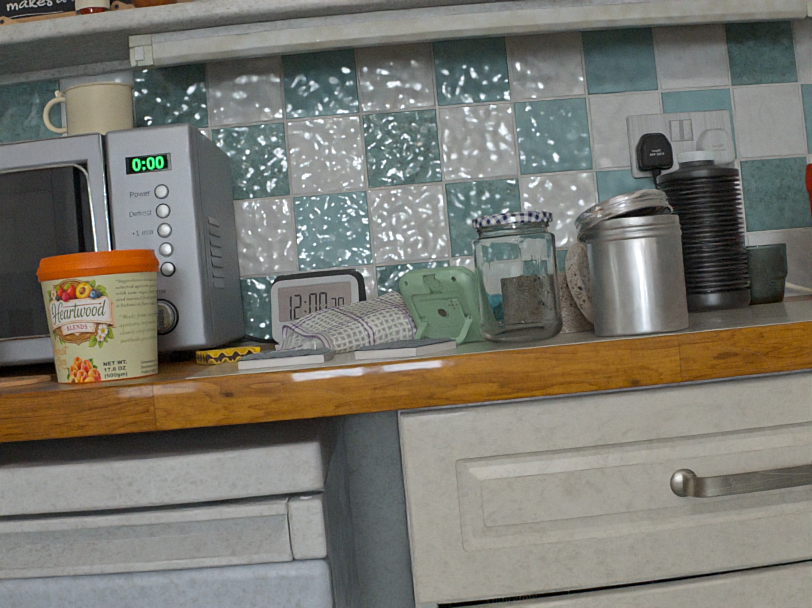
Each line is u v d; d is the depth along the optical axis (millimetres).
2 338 1191
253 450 963
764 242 1567
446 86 1549
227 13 1346
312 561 966
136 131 1197
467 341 1117
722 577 977
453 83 1549
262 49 1386
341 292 1390
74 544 980
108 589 954
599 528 970
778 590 972
